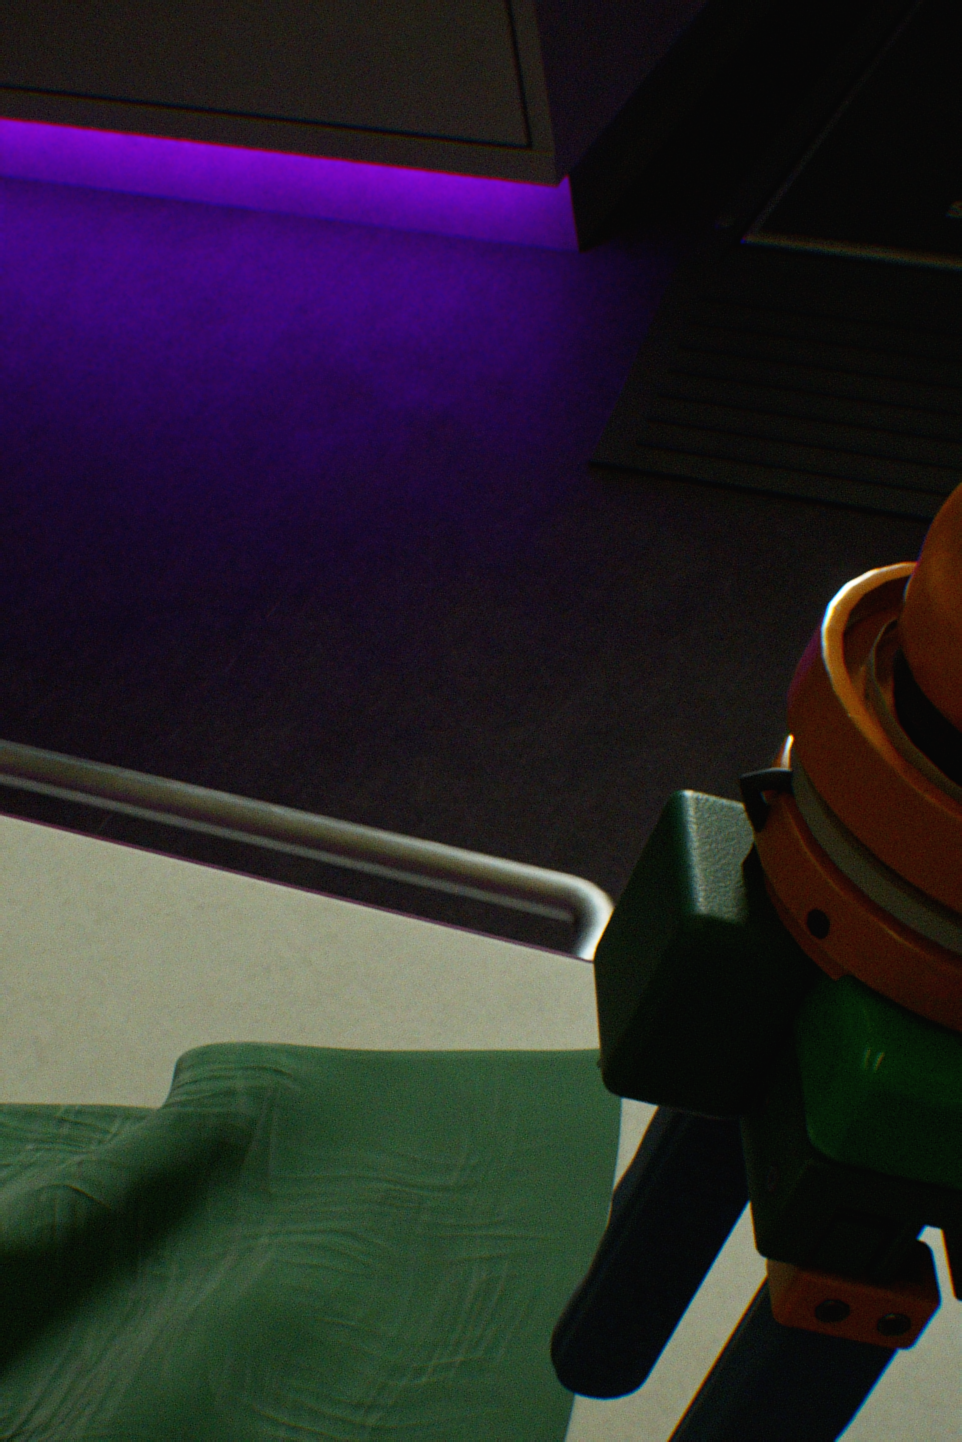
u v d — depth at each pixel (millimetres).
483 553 1926
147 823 1788
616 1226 508
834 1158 397
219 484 2033
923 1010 393
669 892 413
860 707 385
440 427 2038
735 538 1893
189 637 1914
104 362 2170
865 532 1876
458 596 1898
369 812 1761
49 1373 771
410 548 1944
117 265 2267
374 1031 843
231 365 2139
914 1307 416
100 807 1017
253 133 2147
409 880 961
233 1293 768
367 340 2133
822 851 398
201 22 2099
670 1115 493
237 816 988
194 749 1831
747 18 2352
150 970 877
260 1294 766
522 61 1994
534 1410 736
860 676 401
